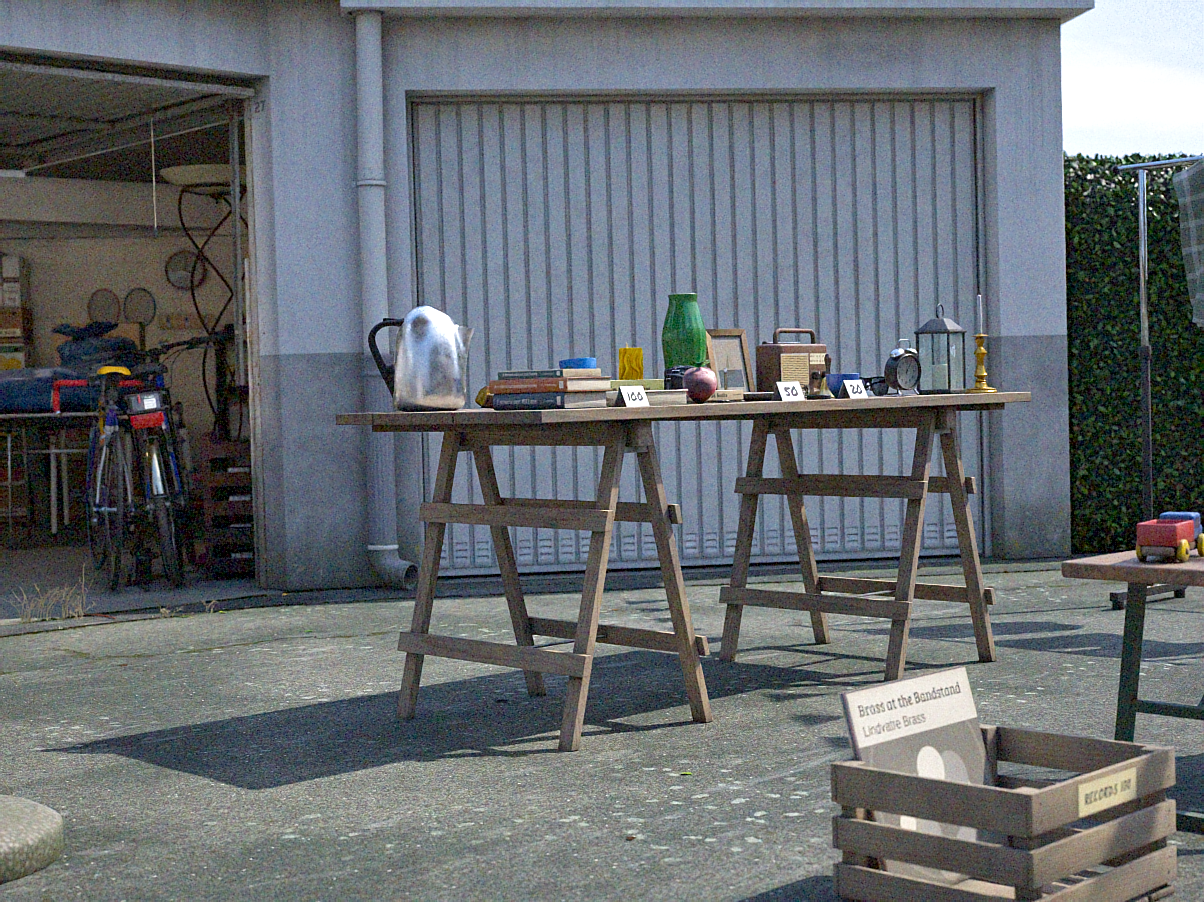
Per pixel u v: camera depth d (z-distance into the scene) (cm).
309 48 723.6
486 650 412.3
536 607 648.8
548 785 355.8
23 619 656.6
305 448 728.0
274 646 566.5
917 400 461.5
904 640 467.5
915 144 776.9
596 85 740.2
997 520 778.5
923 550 784.0
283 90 722.6
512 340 754.7
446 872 293.3
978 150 779.6
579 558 762.0
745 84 749.0
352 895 281.3
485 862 298.9
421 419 403.9
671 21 743.8
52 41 658.3
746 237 767.5
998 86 764.4
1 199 1152.6
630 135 759.3
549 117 754.2
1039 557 773.2
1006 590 660.5
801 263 771.2
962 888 250.5
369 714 440.8
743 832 314.0
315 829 325.0
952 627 566.1
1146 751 268.6
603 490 397.5
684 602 411.5
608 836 313.9
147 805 348.2
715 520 769.2
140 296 1246.8
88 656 555.8
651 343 763.1
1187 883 274.9
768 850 301.4
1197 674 464.9
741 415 449.7
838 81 754.5
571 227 756.8
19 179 1160.1
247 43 714.6
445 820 329.1
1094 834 252.9
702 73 746.3
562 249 756.6
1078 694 440.7
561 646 549.0
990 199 774.2
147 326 1248.1
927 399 464.3
